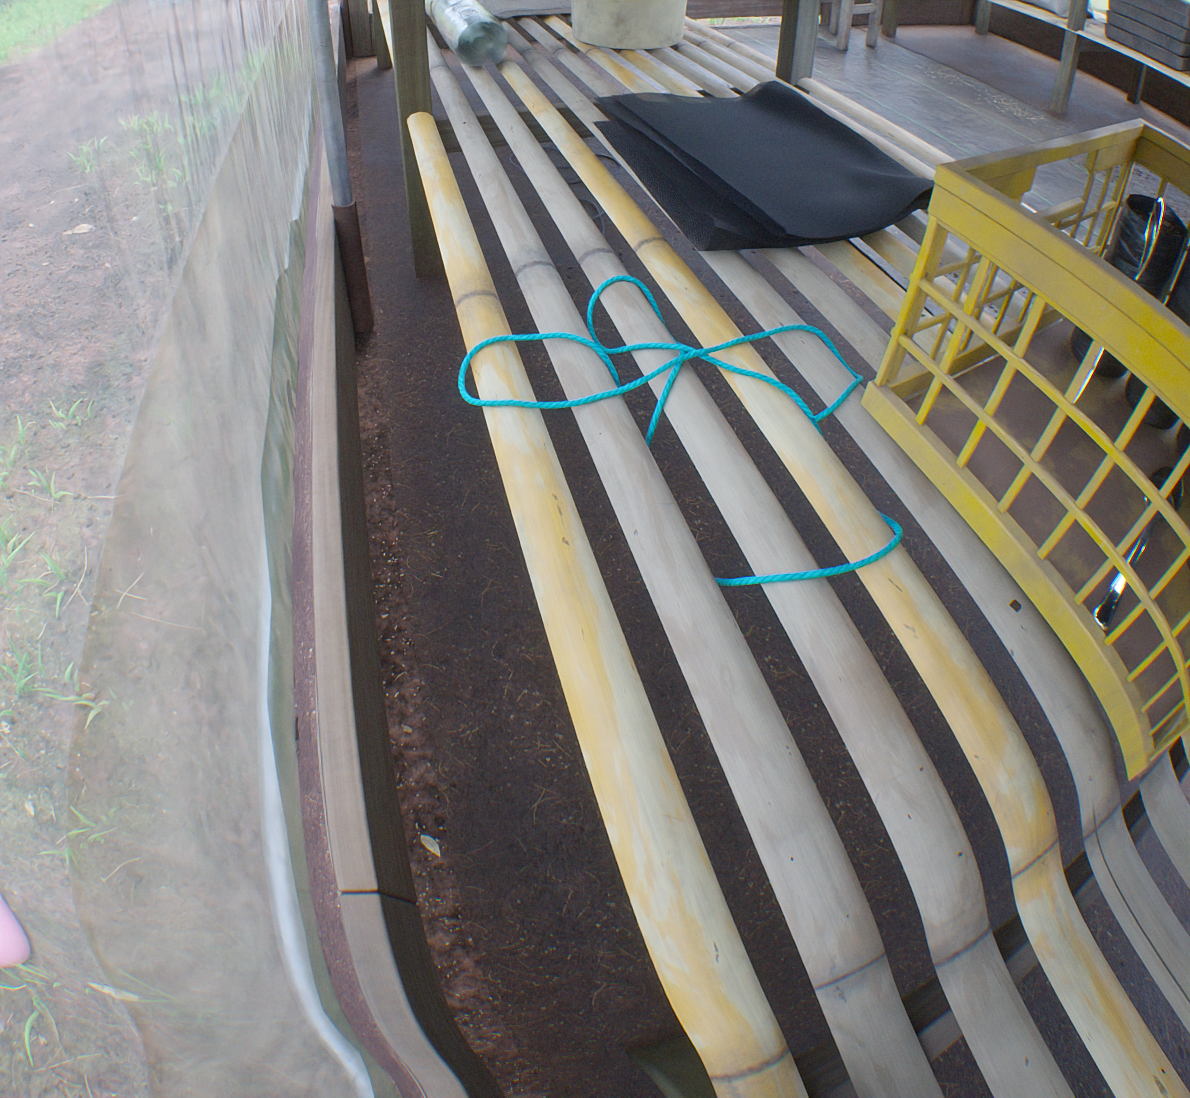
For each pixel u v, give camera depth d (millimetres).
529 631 561
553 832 372
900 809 167
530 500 385
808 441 401
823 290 553
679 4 1251
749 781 211
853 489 361
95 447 777
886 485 660
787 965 158
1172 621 153
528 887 323
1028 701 349
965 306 318
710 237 640
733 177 651
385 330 1004
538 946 261
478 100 1917
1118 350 210
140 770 400
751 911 256
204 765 166
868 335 492
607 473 405
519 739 458
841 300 536
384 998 134
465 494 722
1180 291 292
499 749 450
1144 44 1368
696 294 562
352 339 940
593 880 323
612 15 1244
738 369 471
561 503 381
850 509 347
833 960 70
